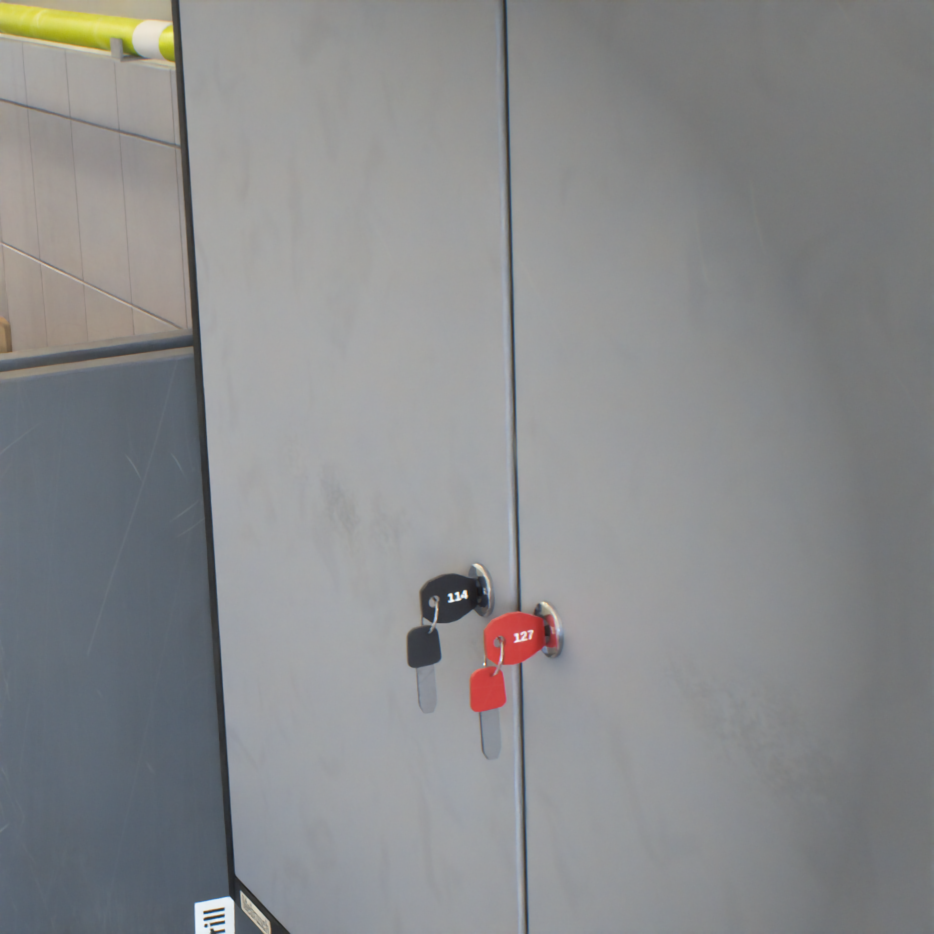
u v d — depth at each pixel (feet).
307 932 4.392
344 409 3.802
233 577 4.476
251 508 4.314
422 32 3.300
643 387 2.863
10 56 7.867
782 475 2.599
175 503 5.307
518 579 3.299
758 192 2.556
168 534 5.332
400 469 3.622
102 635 5.381
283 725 4.335
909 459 2.372
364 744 3.955
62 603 5.320
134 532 5.305
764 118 2.522
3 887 5.561
